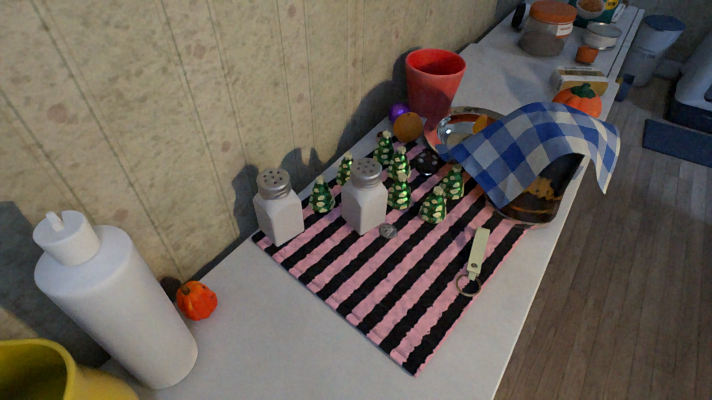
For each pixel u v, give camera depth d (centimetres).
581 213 167.8
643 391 116.4
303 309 44.7
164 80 34.2
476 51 93.9
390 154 60.1
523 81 84.0
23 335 33.2
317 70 52.0
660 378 119.3
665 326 131.6
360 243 51.2
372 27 59.0
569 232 160.0
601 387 117.0
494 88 81.6
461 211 55.7
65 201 31.4
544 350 124.6
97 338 30.0
